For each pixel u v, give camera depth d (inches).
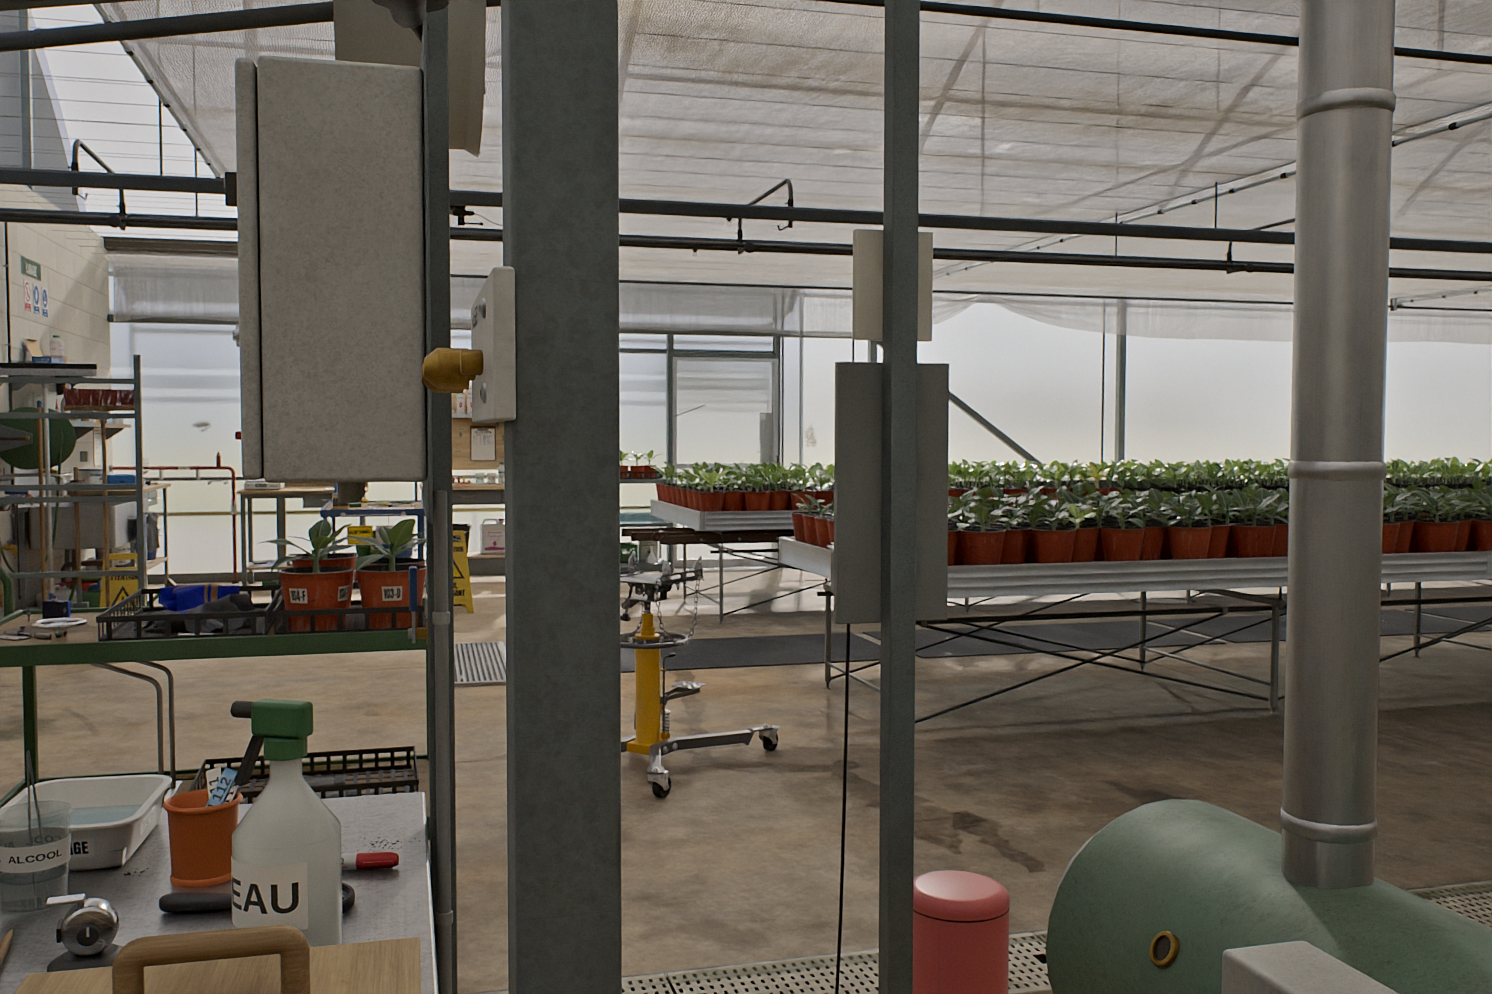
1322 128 68.08
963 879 111.87
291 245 47.18
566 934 14.11
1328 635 68.78
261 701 45.39
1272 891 70.55
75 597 339.85
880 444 92.02
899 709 91.24
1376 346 68.01
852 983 128.10
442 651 59.10
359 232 47.79
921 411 92.74
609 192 13.86
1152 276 461.91
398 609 133.15
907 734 91.49
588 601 14.01
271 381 47.22
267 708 45.12
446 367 14.75
